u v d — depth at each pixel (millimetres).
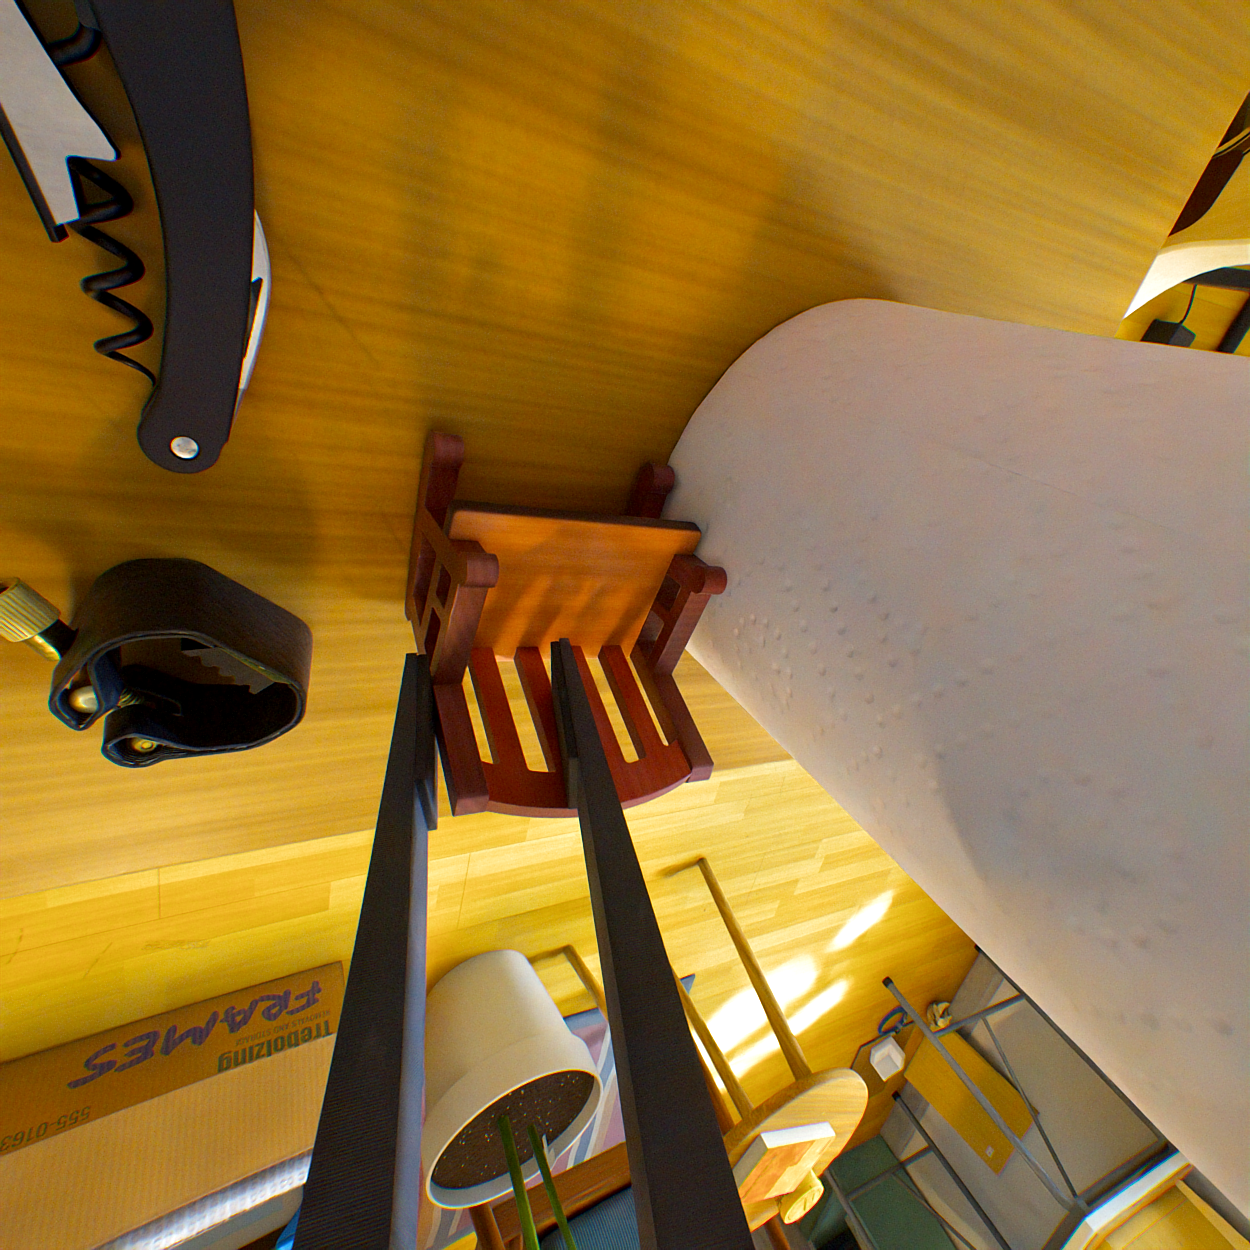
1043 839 110
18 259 125
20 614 133
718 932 1819
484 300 158
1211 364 128
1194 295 1459
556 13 141
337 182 138
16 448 136
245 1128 1005
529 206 154
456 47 137
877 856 2027
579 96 149
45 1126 1001
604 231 163
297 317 144
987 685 117
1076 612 109
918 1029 2881
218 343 128
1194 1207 2162
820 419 161
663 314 179
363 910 115
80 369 134
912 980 2606
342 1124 96
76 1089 1038
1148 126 223
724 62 159
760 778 1585
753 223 179
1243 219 671
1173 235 713
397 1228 93
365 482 165
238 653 143
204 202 119
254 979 1188
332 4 127
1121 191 230
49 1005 1043
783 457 165
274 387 148
